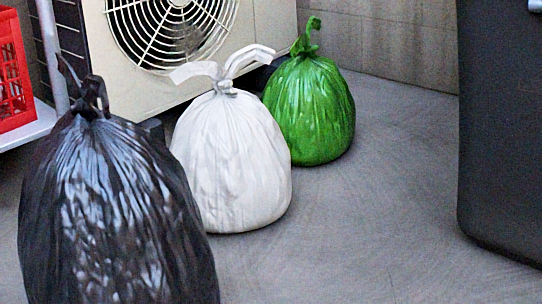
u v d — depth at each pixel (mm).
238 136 966
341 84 1175
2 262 1011
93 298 629
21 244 723
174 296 637
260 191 950
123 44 1343
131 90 1286
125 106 1281
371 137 1238
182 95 1383
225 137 960
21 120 1160
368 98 1442
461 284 733
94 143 714
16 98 1149
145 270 636
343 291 789
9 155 1461
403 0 1435
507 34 659
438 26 1357
